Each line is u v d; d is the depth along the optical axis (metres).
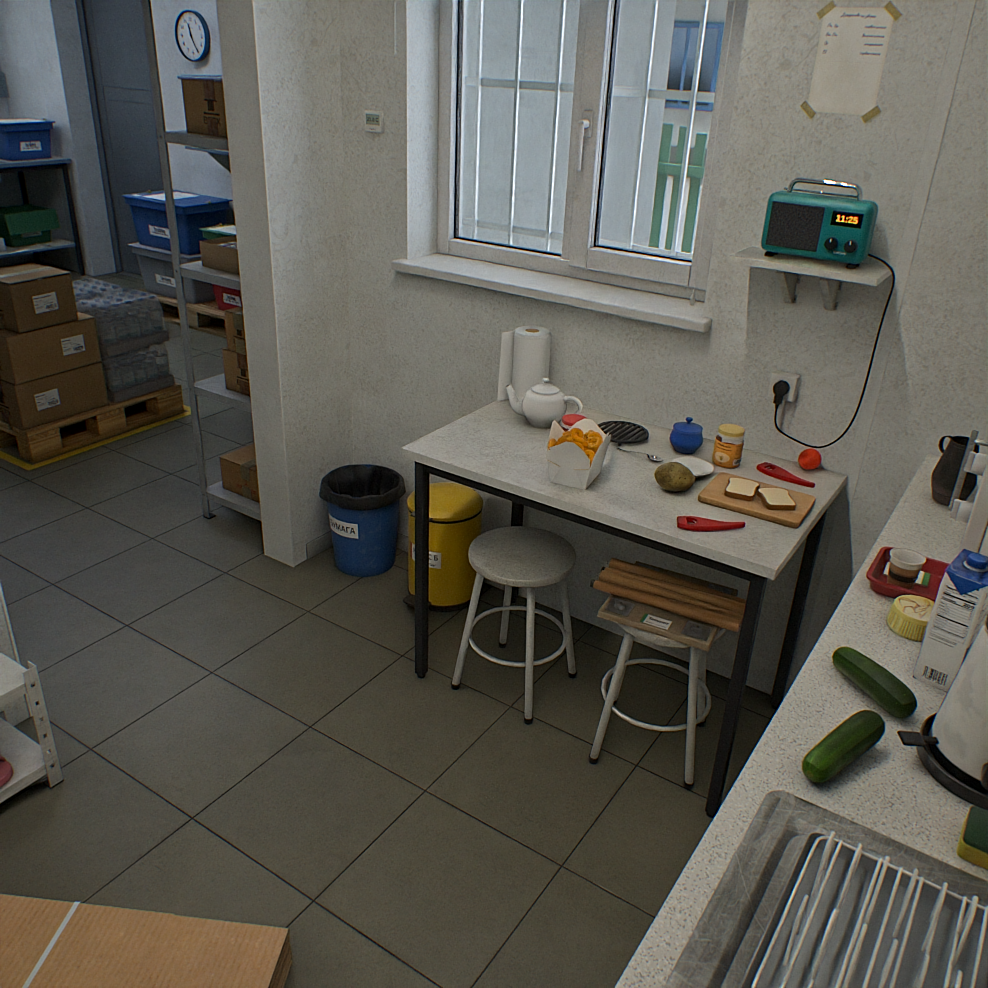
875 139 1.982
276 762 2.317
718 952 0.919
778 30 2.013
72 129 6.393
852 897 0.988
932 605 1.464
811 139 2.055
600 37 2.369
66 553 3.199
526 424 2.499
